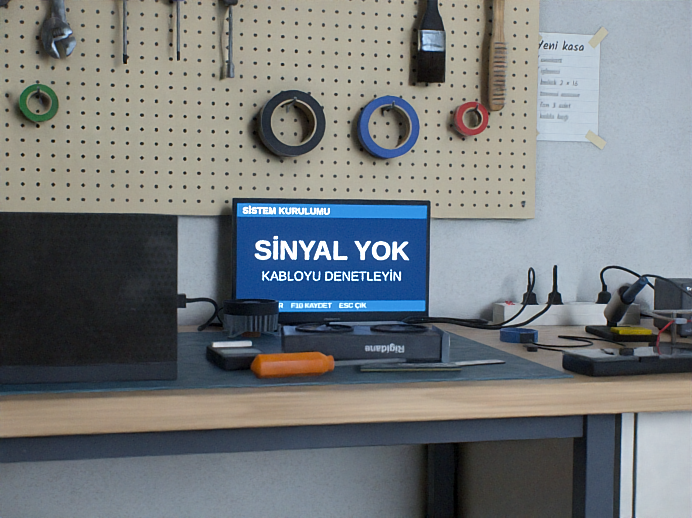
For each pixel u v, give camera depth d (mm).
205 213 1805
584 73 1998
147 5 1765
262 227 1759
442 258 1950
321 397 1172
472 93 1913
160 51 1773
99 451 1165
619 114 2023
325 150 1851
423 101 1891
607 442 1306
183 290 1836
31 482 1790
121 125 1764
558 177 1999
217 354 1331
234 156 1813
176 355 1215
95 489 1817
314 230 1775
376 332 1390
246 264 1758
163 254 1206
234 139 1811
